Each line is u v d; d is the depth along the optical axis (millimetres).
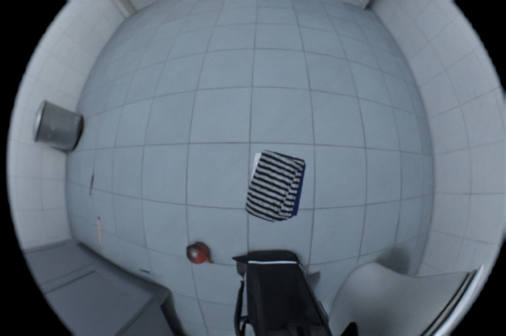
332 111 473
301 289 233
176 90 485
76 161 468
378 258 424
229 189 453
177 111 477
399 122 470
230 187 454
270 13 524
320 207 447
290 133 467
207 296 419
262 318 159
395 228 434
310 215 445
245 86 482
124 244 434
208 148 464
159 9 565
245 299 418
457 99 230
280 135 466
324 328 122
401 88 487
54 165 348
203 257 382
